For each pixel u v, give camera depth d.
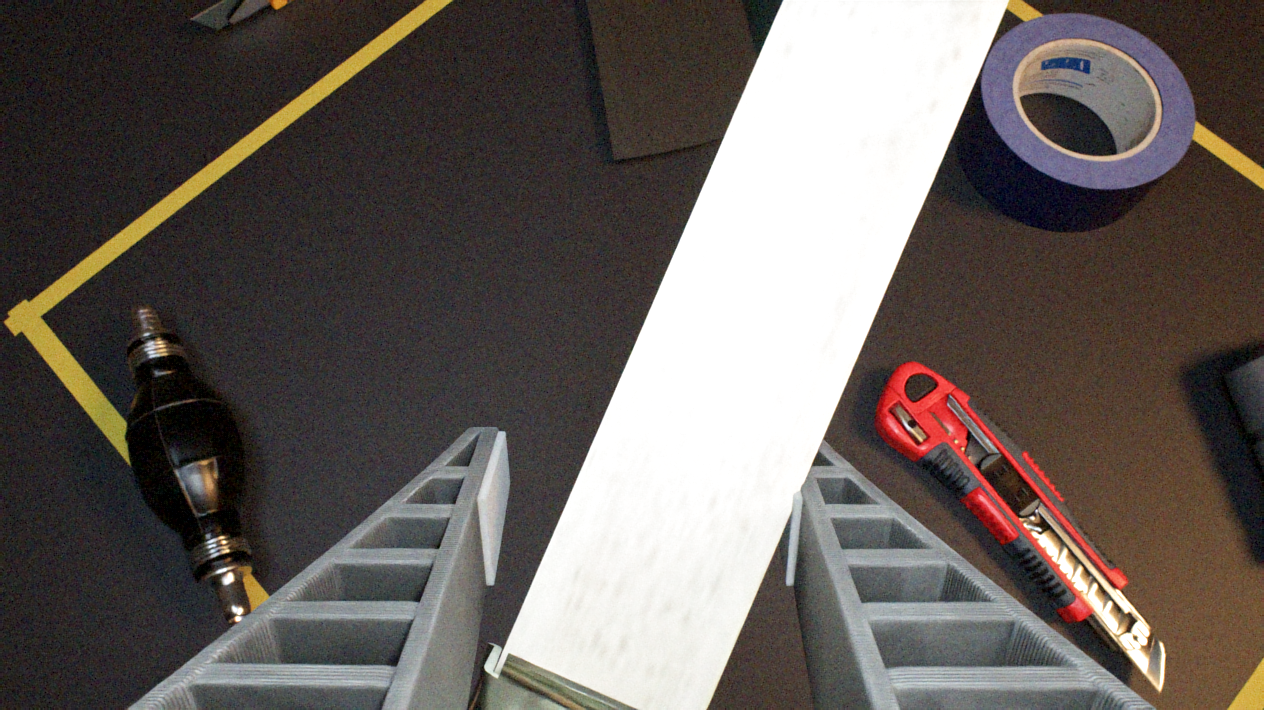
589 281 0.526
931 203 0.542
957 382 0.501
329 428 0.496
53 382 0.507
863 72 0.107
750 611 0.459
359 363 0.509
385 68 0.582
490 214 0.543
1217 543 0.467
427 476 0.112
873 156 0.108
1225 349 0.506
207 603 0.463
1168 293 0.519
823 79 0.108
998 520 0.457
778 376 0.108
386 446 0.492
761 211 0.108
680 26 0.579
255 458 0.490
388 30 0.593
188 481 0.435
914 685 0.078
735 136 0.110
